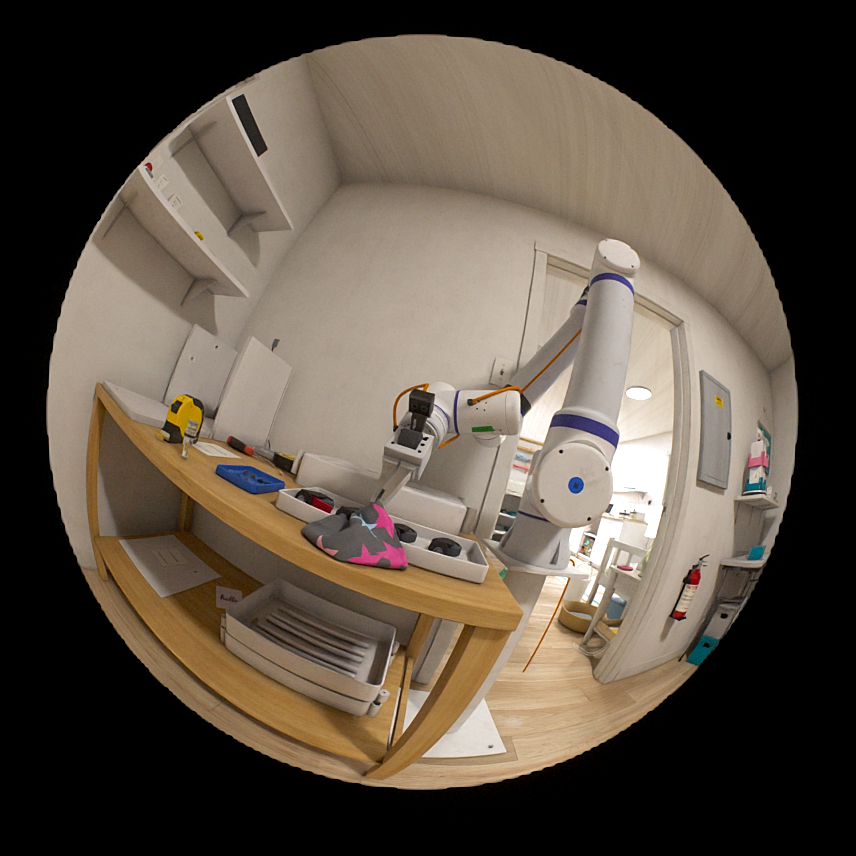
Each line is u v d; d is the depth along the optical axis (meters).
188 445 0.365
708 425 0.856
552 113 0.564
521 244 1.138
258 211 0.778
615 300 0.498
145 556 0.500
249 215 0.791
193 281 0.724
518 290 1.077
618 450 4.687
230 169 0.527
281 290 1.151
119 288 0.392
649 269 1.096
